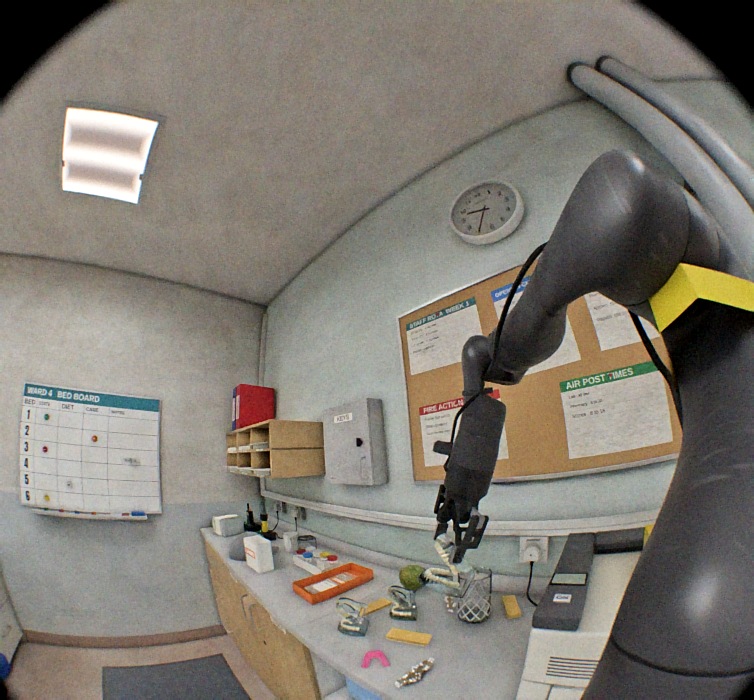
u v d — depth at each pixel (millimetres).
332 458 1158
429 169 1024
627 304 100
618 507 469
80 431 987
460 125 753
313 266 1676
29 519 559
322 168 991
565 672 178
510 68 411
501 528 675
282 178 1011
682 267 57
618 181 61
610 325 522
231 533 1370
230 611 1069
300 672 540
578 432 573
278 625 635
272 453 1142
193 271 1549
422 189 1052
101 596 773
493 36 280
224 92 478
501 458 722
